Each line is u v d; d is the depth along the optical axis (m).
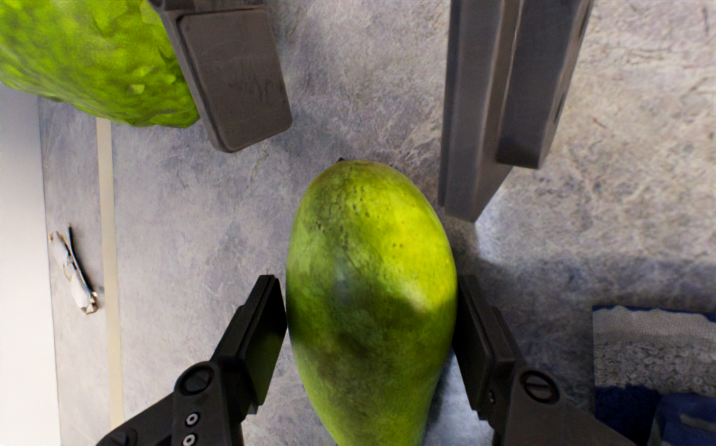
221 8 0.085
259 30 0.093
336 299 0.099
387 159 0.151
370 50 0.152
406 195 0.103
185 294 0.259
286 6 0.180
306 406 0.191
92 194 0.353
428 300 0.098
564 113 0.112
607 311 0.099
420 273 0.096
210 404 0.077
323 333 0.104
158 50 0.136
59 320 0.449
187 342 0.262
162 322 0.283
